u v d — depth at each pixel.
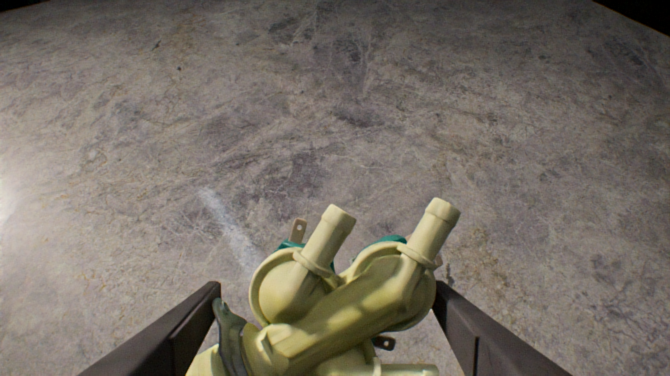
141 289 0.227
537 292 0.226
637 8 1.119
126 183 0.276
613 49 0.379
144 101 0.332
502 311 0.219
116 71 0.358
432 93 0.338
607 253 0.241
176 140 0.303
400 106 0.327
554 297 0.224
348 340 0.134
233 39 0.391
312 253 0.134
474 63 0.365
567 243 0.246
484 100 0.332
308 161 0.289
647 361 0.202
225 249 0.243
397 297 0.133
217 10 0.427
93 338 0.210
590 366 0.201
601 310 0.219
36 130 0.310
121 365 0.090
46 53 0.376
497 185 0.275
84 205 0.264
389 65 0.363
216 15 0.420
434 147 0.298
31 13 0.423
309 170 0.284
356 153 0.294
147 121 0.316
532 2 0.437
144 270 0.235
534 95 0.336
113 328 0.213
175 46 0.383
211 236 0.249
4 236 0.249
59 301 0.223
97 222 0.256
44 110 0.325
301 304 0.133
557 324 0.214
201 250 0.243
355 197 0.268
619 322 0.215
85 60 0.369
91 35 0.396
